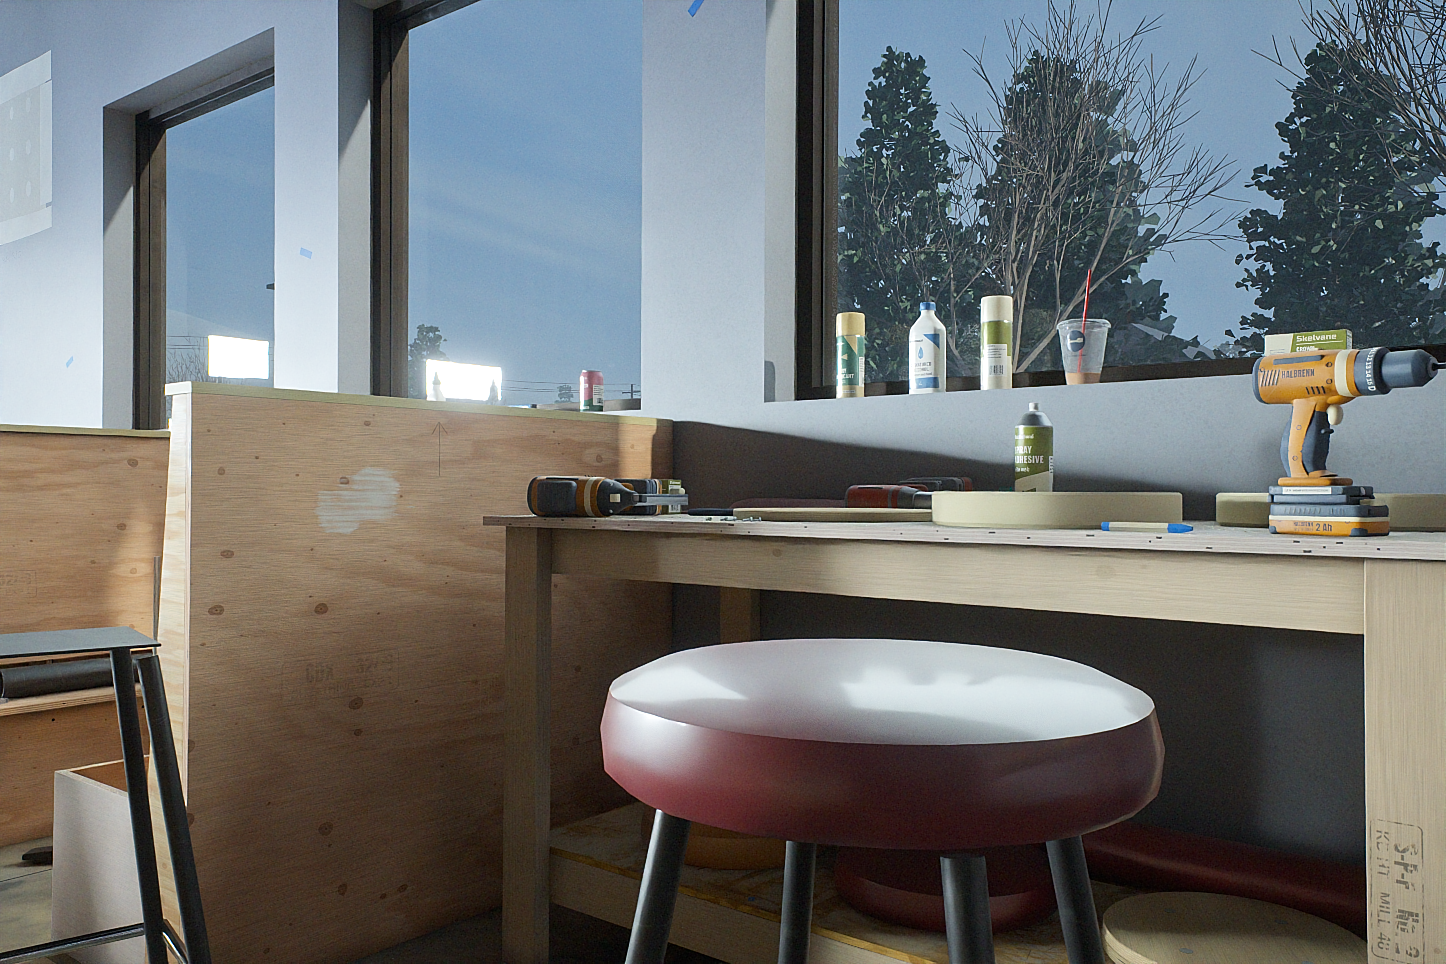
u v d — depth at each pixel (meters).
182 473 1.918
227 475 1.948
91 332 5.024
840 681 0.690
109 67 4.918
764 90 2.689
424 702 2.263
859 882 1.793
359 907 2.150
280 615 2.024
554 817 2.535
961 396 2.357
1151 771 0.663
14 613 3.205
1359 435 1.900
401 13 3.849
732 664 0.759
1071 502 1.515
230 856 1.954
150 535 3.514
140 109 4.992
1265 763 1.987
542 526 2.034
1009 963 1.608
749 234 2.714
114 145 4.997
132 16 4.781
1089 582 1.471
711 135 2.791
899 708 0.629
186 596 1.906
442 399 3.566
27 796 2.876
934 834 0.591
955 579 1.591
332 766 2.104
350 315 3.857
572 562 2.082
